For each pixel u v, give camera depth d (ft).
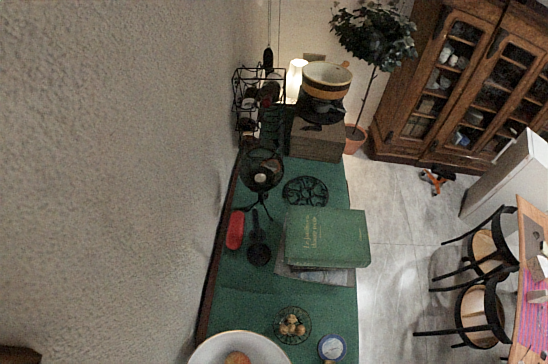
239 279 2.419
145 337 1.209
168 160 1.475
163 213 1.466
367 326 4.550
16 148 0.452
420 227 6.079
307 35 5.833
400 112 5.849
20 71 0.414
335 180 3.263
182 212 1.782
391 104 6.259
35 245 0.533
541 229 3.211
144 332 1.203
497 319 2.335
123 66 0.883
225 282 2.395
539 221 3.339
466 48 4.530
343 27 4.509
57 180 0.626
